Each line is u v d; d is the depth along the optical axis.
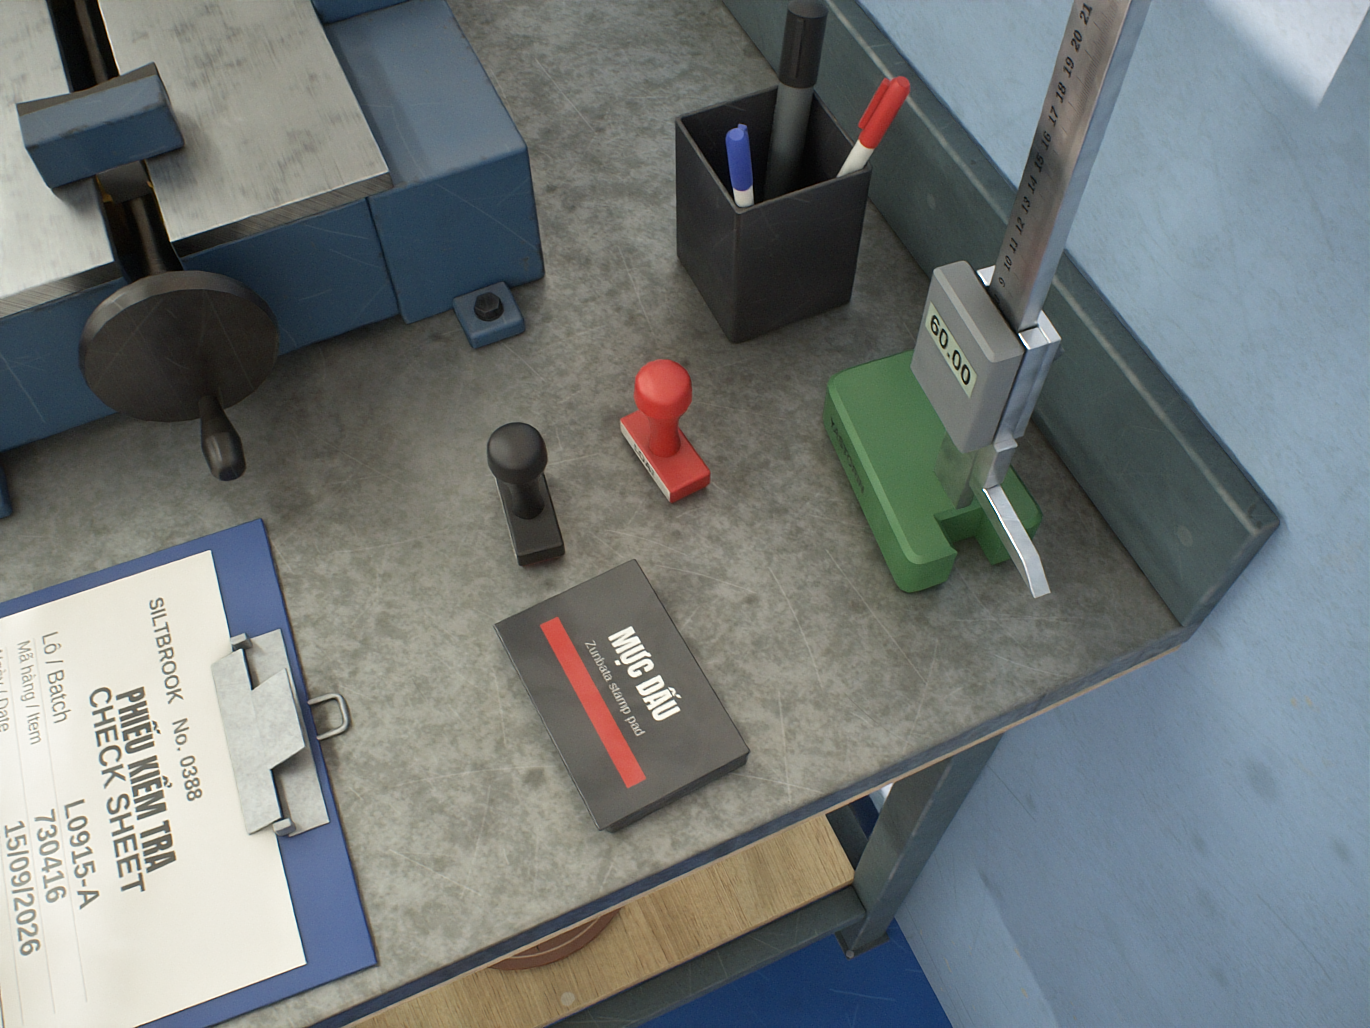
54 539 0.615
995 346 0.465
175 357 0.572
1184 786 0.674
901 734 0.561
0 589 0.601
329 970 0.506
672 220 0.723
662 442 0.611
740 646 0.584
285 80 0.626
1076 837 0.832
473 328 0.667
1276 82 0.434
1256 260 0.477
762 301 0.654
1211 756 0.637
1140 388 0.549
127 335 0.549
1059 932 0.922
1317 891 0.590
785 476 0.632
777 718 0.565
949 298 0.480
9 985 0.501
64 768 0.549
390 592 0.599
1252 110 0.449
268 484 0.631
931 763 0.591
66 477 0.634
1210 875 0.682
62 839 0.533
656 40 0.806
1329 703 0.532
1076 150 0.394
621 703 0.554
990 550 0.597
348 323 0.662
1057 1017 0.992
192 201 0.583
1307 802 0.573
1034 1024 1.051
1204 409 0.541
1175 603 0.584
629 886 0.530
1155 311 0.548
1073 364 0.591
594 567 0.606
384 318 0.685
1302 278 0.457
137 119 0.577
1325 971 0.607
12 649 0.580
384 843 0.536
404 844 0.536
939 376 0.512
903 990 1.318
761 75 0.788
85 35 0.687
